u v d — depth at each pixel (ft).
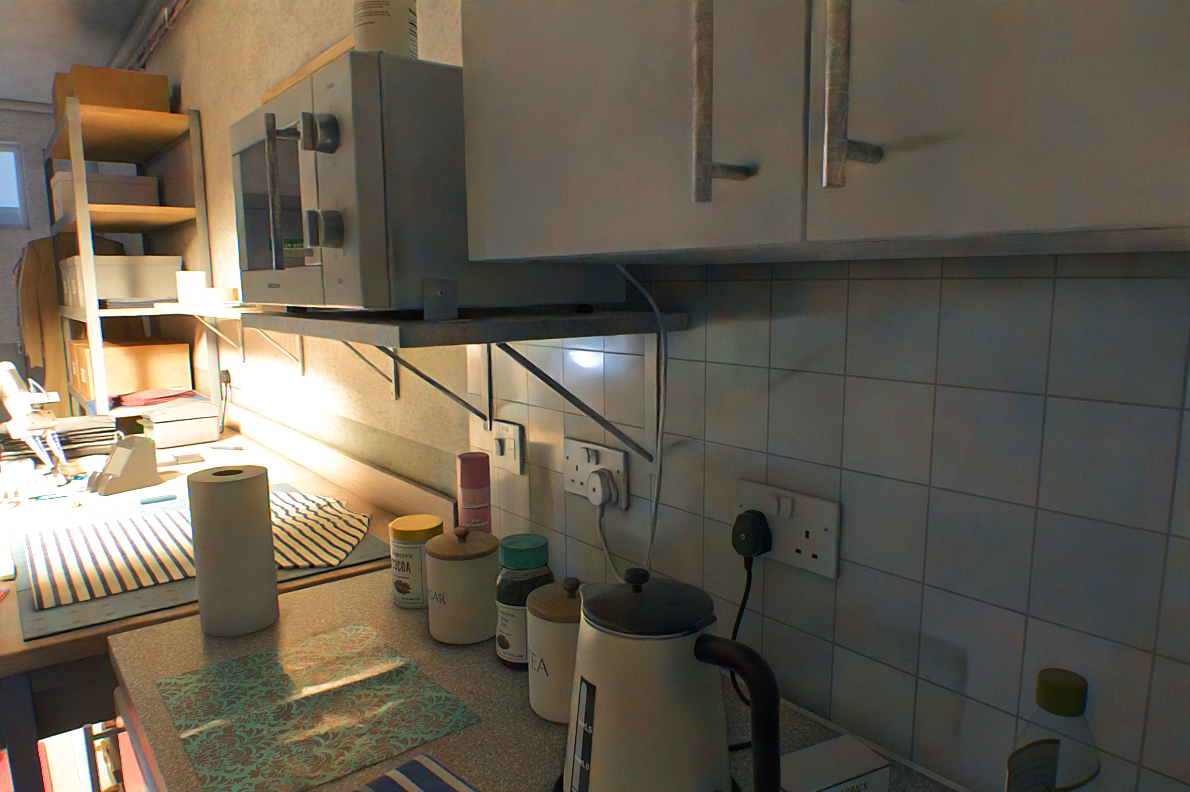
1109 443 2.060
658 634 2.104
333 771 2.632
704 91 1.492
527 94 2.173
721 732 2.236
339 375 6.494
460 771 2.636
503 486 4.545
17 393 6.486
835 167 1.284
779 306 2.867
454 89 2.709
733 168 1.568
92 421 7.927
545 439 4.154
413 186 2.658
